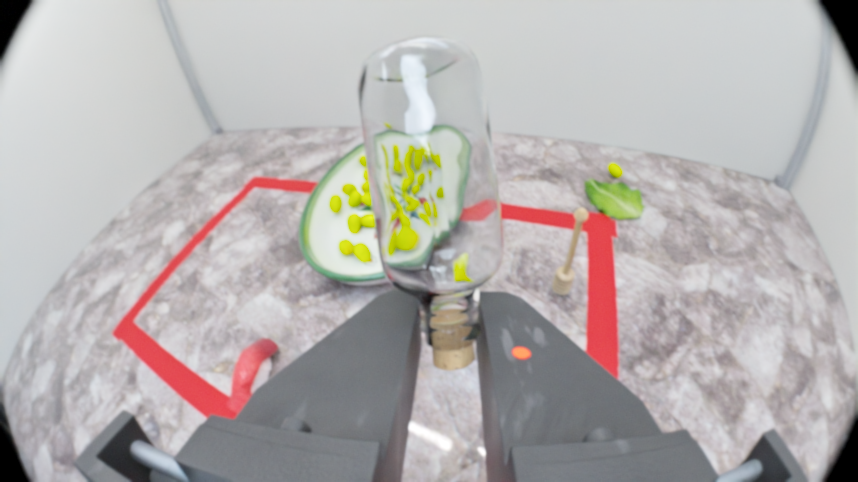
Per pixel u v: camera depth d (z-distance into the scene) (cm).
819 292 24.4
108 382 29.2
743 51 30.9
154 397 28.0
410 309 10.2
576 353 7.7
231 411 27.0
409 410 8.3
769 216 35.6
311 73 63.5
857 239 19.1
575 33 42.0
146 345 33.3
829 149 25.6
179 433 25.1
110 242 53.3
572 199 43.5
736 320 26.1
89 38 41.5
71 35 36.2
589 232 38.5
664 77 40.7
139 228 54.8
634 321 29.0
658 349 26.3
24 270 37.8
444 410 25.9
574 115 52.0
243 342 32.9
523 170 49.8
